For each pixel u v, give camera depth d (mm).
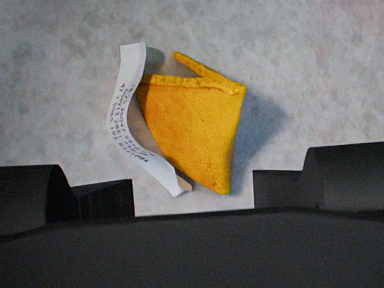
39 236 128
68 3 336
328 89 393
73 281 130
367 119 402
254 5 376
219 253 130
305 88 387
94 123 338
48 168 173
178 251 130
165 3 355
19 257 129
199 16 363
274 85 379
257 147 373
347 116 397
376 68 406
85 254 129
